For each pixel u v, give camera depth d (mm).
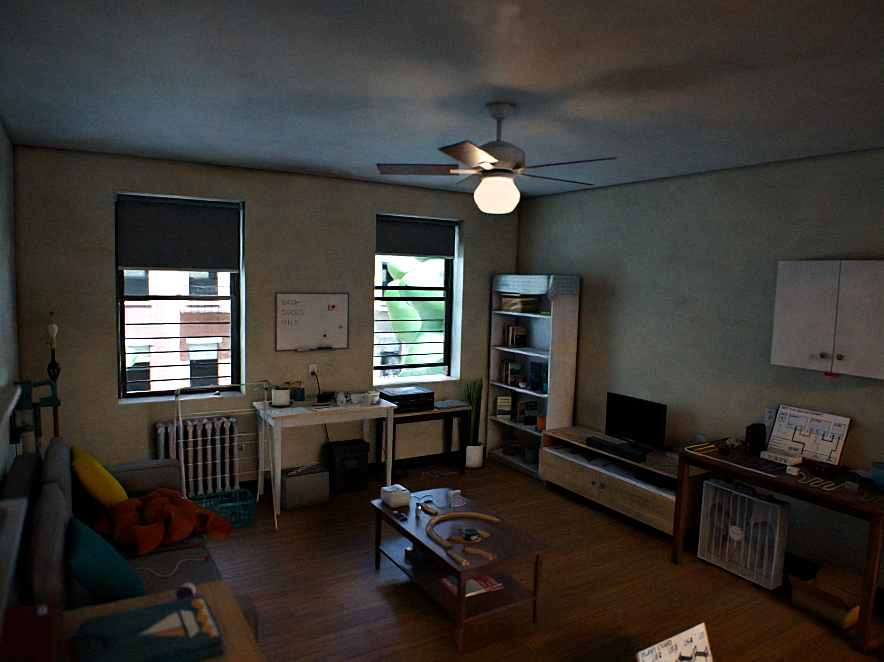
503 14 1793
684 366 4369
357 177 4913
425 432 5628
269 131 3375
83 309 4087
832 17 1697
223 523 3092
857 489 2980
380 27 1915
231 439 4588
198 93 2665
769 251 3795
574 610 3208
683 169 4124
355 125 3201
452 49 2089
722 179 4063
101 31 1962
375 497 4807
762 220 3829
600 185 4948
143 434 4363
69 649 1527
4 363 3200
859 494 2944
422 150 3797
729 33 1855
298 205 4806
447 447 5648
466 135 3363
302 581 3436
